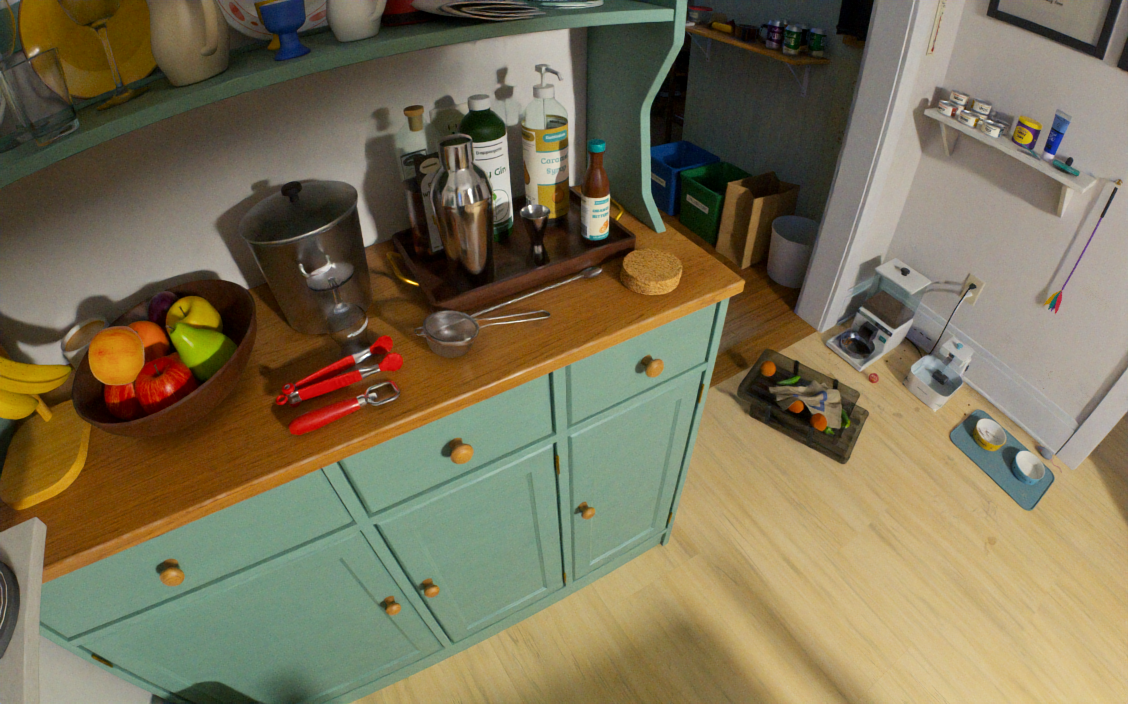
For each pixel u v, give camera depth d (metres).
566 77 0.888
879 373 1.924
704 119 2.702
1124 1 0.909
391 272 0.819
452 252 0.713
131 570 0.514
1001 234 1.578
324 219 0.611
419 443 0.671
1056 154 1.298
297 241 0.593
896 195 1.817
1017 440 1.649
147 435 0.502
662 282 0.763
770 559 1.391
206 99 0.433
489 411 0.708
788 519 1.482
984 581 1.281
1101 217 1.216
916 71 1.392
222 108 0.619
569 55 0.863
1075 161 1.249
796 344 2.042
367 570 0.776
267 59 0.494
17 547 0.316
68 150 0.373
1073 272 1.379
